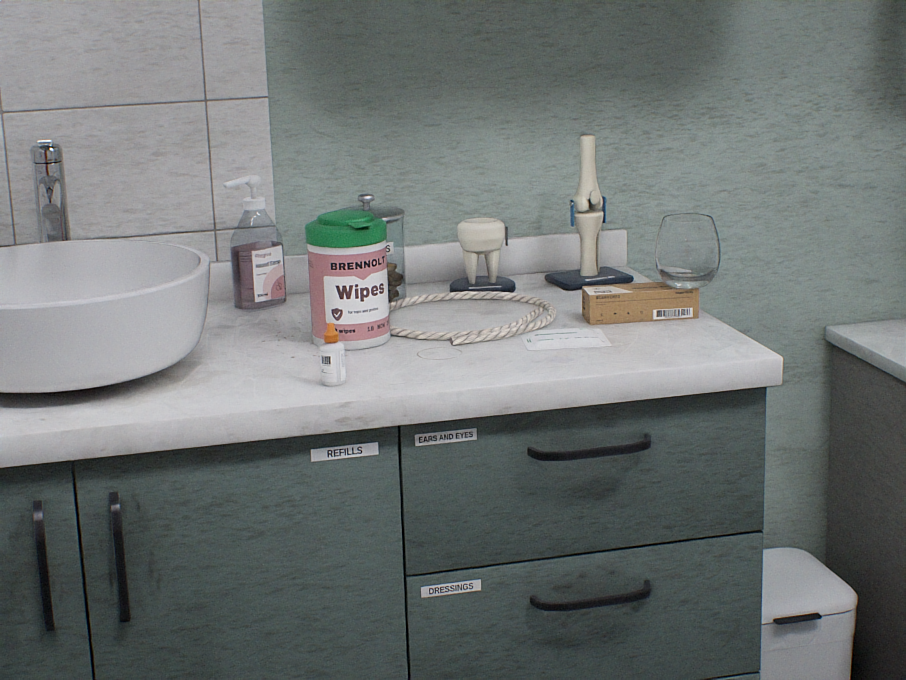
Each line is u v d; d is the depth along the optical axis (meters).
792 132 2.663
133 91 2.380
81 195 2.399
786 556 2.728
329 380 2.002
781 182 2.681
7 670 1.945
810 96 2.655
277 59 2.427
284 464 1.966
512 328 2.211
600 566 2.108
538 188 2.579
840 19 2.634
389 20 2.454
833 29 2.636
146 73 2.378
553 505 2.069
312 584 2.015
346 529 2.007
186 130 2.413
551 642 2.119
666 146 2.615
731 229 2.680
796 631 2.558
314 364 2.108
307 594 2.016
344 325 2.159
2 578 1.915
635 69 2.569
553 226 2.602
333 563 2.015
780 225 2.700
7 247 2.224
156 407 1.942
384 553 2.028
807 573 2.655
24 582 1.923
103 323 1.914
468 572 2.063
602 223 2.621
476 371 2.051
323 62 2.445
